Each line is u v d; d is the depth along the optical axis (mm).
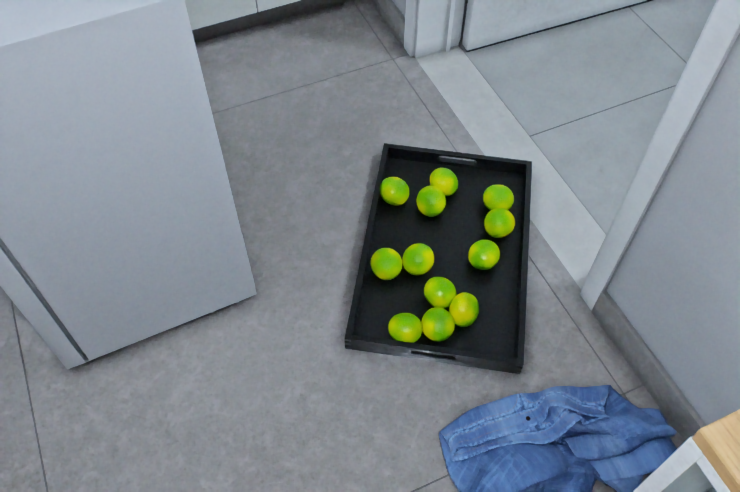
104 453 1518
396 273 1719
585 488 1448
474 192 1913
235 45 2256
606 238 1546
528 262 1794
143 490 1474
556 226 1857
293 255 1805
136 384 1607
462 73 2185
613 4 2325
